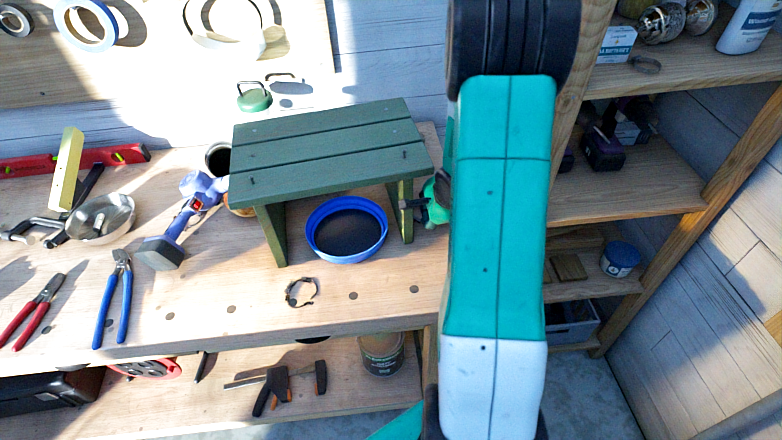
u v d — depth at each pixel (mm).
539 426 377
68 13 847
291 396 1324
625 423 1437
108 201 994
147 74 987
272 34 946
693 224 1011
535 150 320
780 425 910
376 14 956
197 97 1067
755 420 905
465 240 337
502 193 328
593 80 718
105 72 974
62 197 967
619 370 1512
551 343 1497
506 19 297
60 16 832
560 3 293
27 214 1018
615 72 732
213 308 801
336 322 766
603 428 1431
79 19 884
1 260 920
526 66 309
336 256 826
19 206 1040
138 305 816
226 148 984
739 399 1007
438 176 625
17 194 1073
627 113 904
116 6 872
